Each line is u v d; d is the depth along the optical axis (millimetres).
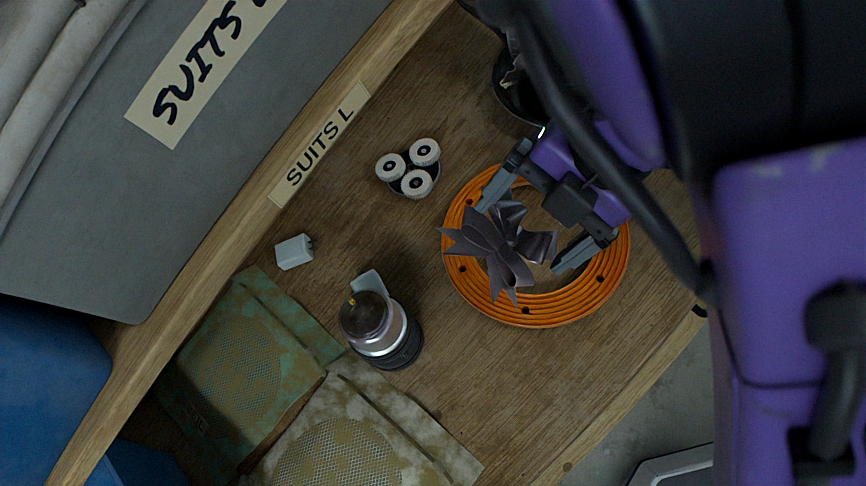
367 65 253
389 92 645
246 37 223
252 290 807
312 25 231
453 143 582
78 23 221
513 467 541
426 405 621
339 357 707
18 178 234
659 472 819
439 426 605
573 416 492
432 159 584
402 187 616
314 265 744
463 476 577
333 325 720
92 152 243
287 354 752
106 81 213
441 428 603
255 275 813
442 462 594
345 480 678
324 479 695
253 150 294
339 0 221
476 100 551
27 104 247
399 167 617
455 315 594
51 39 222
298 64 251
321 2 219
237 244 330
